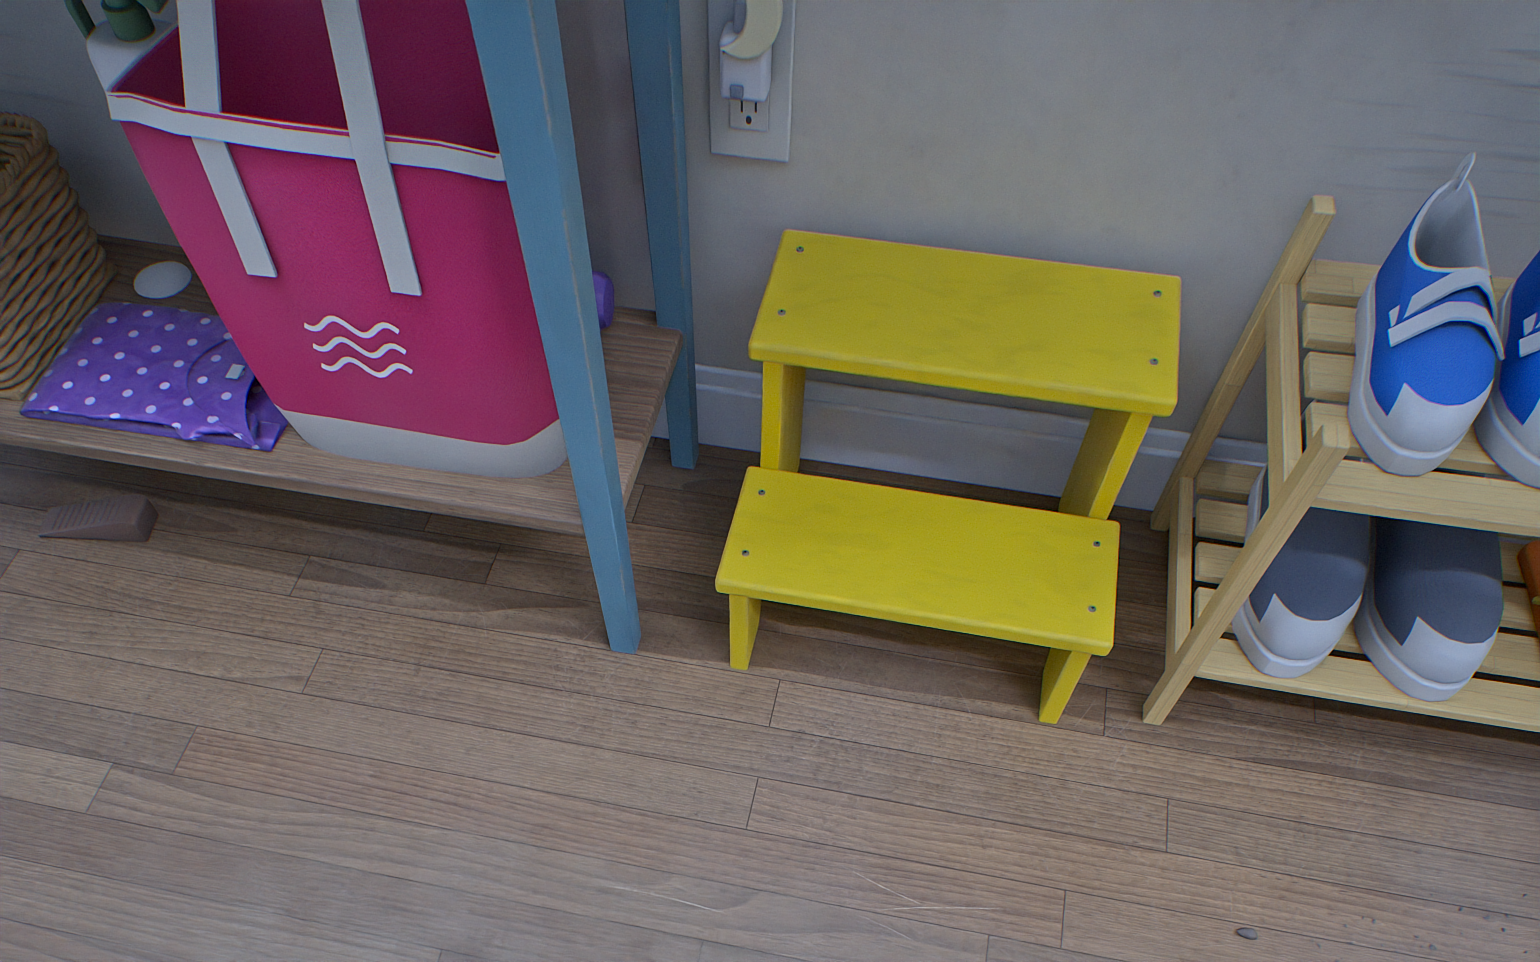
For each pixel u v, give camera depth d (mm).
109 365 915
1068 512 1007
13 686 995
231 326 778
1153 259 856
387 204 647
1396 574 849
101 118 954
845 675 985
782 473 927
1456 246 730
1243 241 829
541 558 1057
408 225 659
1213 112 756
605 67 817
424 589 1041
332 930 876
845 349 808
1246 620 876
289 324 752
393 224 657
